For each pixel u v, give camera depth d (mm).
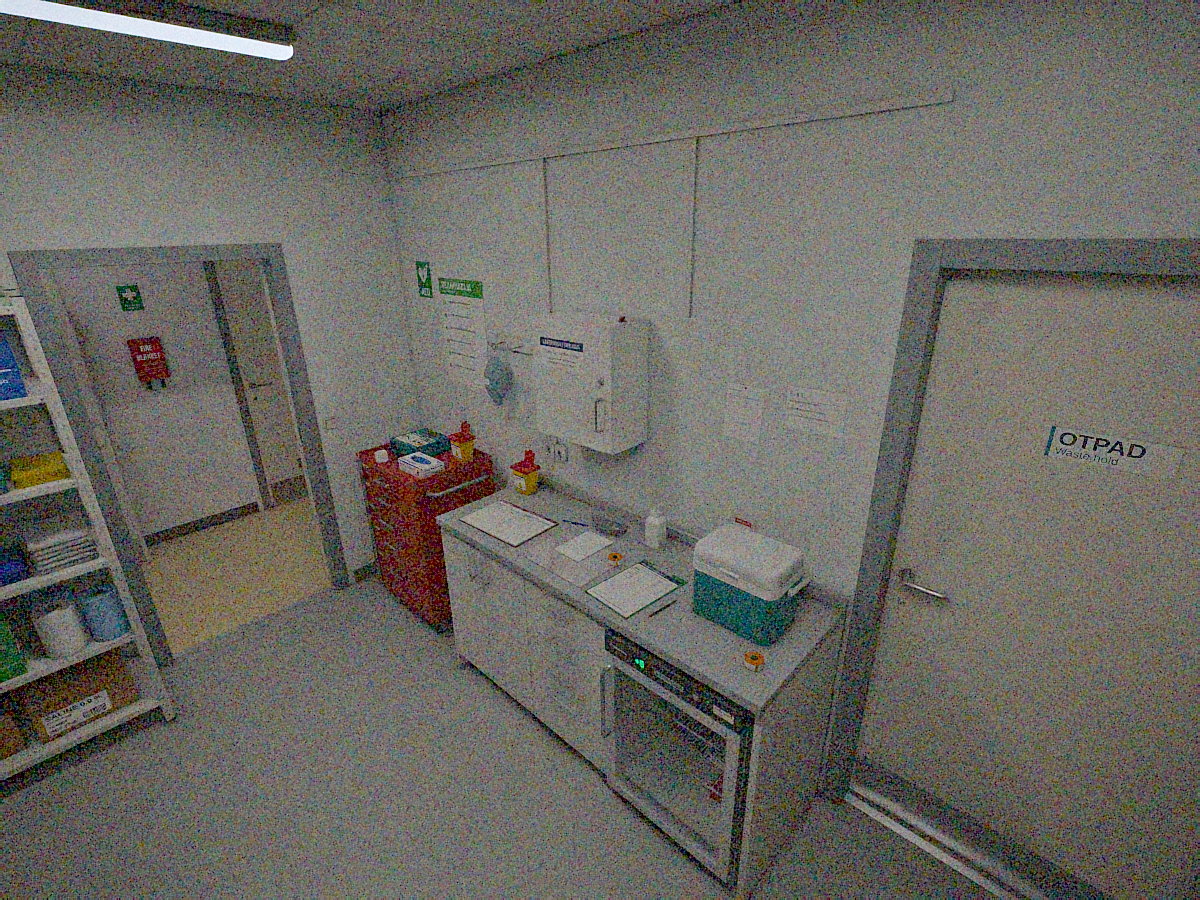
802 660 1793
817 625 1942
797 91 1698
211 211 2783
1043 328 1518
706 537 1972
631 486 2638
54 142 2352
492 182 2740
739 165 1880
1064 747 1754
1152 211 1262
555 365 2430
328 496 3529
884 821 2224
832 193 1706
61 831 2251
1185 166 1212
